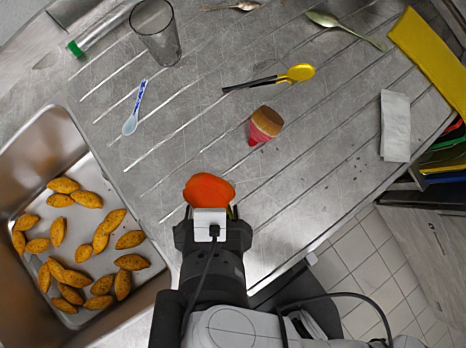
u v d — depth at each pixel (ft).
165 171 1.868
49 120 2.059
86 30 1.809
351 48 1.925
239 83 1.905
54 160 2.678
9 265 2.628
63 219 2.896
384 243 4.757
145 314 1.809
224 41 1.924
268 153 1.876
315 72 1.912
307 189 1.863
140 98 1.860
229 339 0.772
